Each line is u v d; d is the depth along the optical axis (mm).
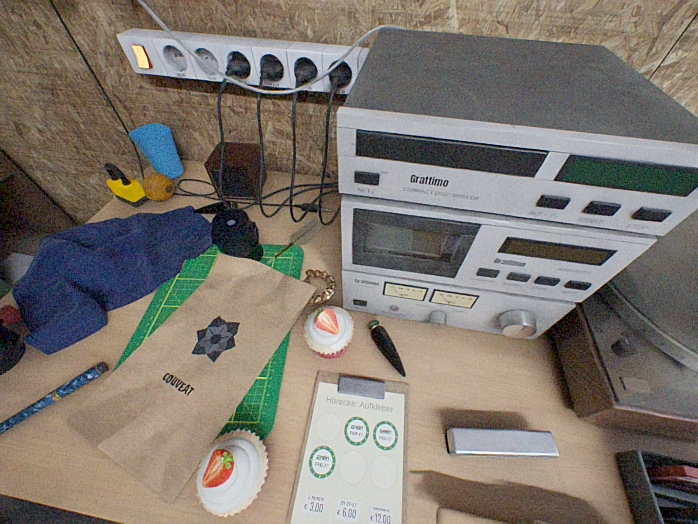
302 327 423
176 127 629
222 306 436
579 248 270
